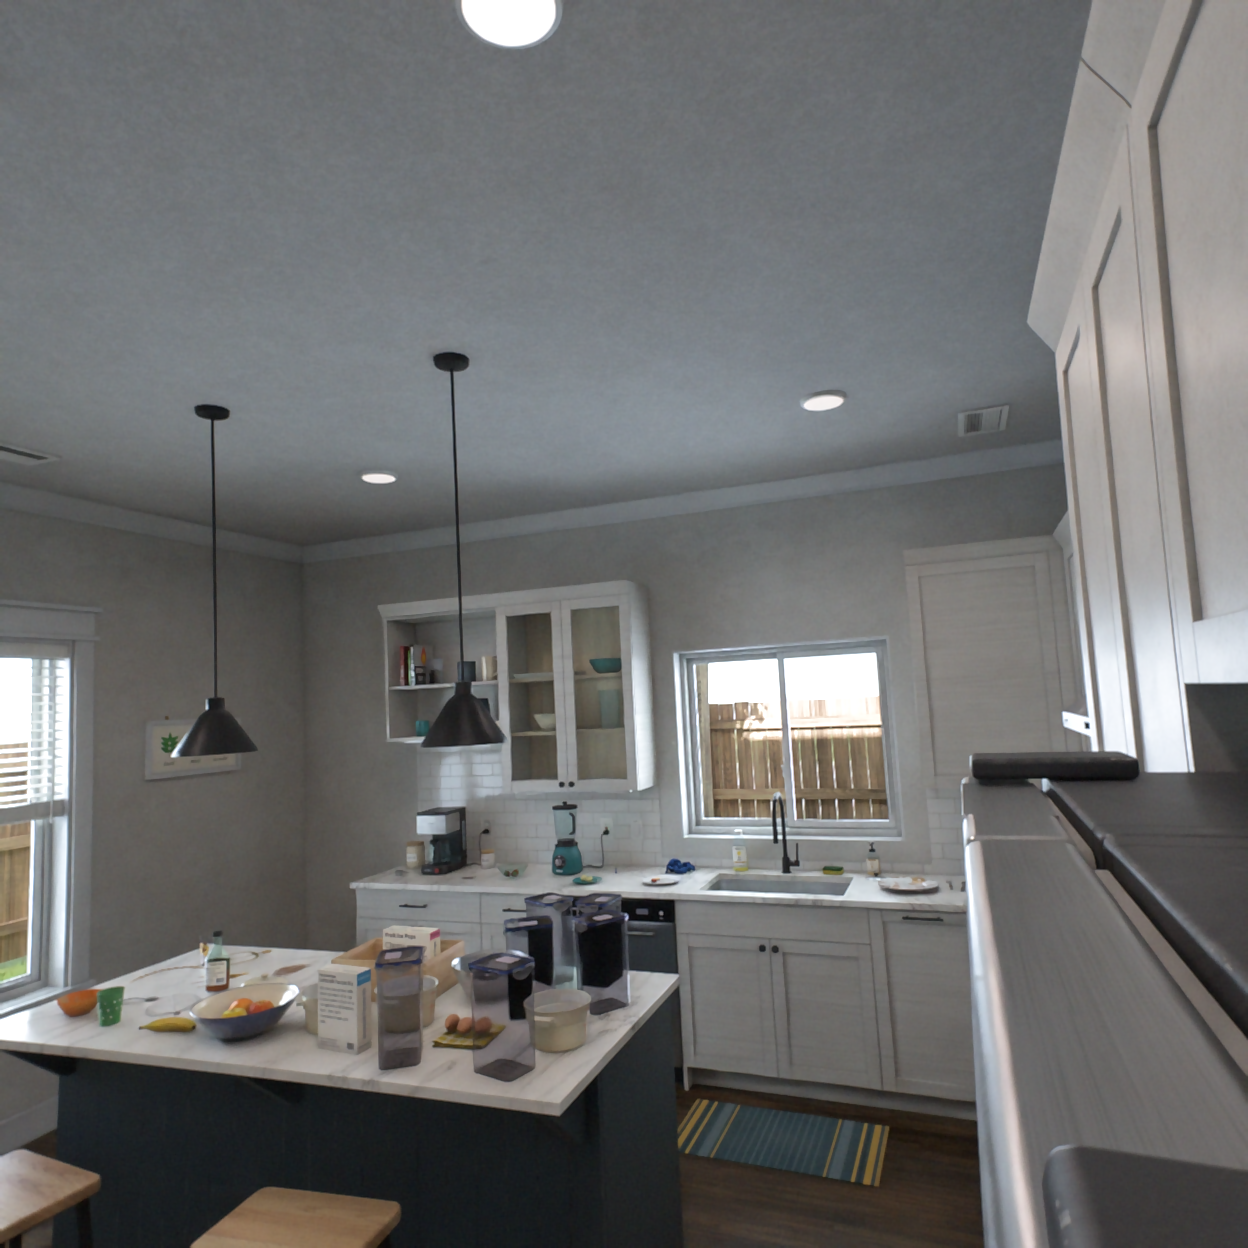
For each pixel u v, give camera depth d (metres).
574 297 2.461
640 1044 2.620
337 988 2.440
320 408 3.249
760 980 3.987
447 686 5.072
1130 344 1.007
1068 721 2.744
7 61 1.540
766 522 4.735
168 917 4.747
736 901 4.025
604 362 2.935
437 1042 2.419
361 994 2.421
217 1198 2.751
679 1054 4.094
